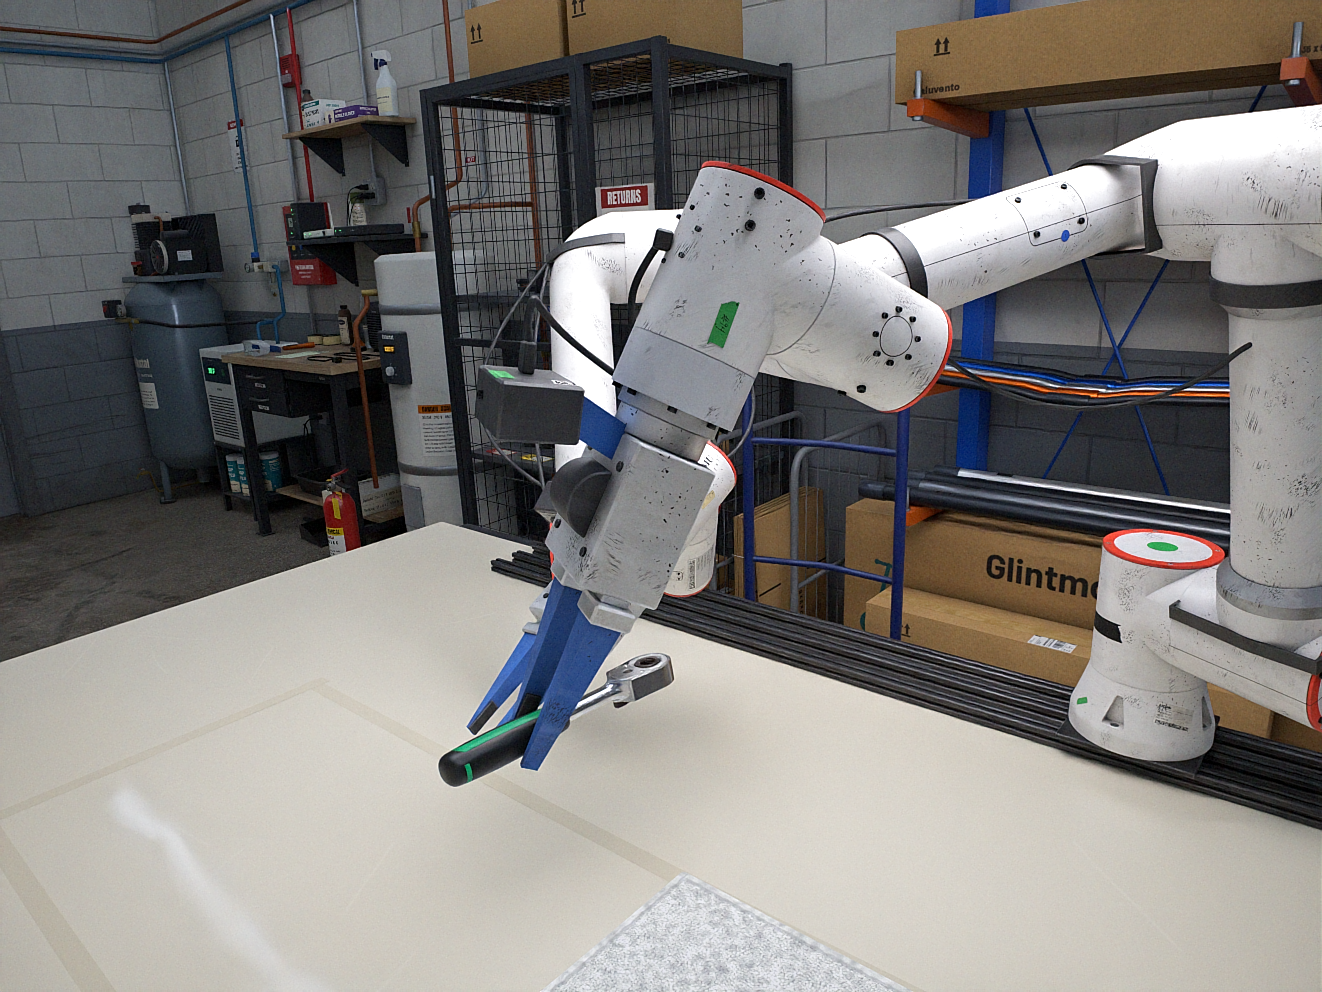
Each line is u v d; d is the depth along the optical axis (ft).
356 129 12.830
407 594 5.010
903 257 2.173
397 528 14.810
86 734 3.641
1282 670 2.531
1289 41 5.088
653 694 3.811
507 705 3.769
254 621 4.722
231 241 16.787
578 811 3.049
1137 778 3.073
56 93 15.643
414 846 2.897
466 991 2.315
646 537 1.687
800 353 1.769
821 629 4.249
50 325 16.176
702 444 1.742
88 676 4.156
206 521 15.641
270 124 14.963
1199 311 6.993
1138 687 3.032
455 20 11.537
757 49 8.904
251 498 15.427
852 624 8.427
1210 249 2.320
